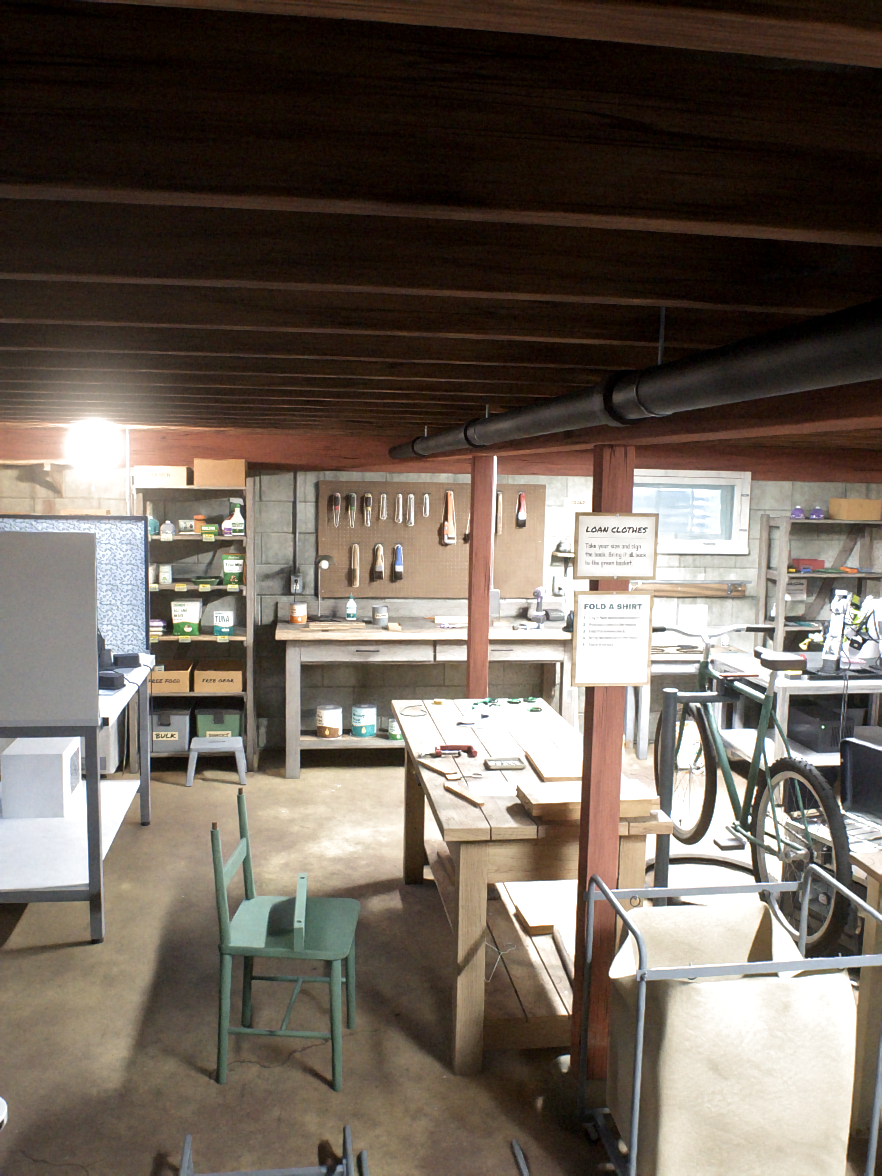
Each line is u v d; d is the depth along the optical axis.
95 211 1.228
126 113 0.845
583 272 1.320
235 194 0.866
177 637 6.103
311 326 1.672
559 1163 2.712
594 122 0.901
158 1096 2.968
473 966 3.080
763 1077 2.376
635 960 2.764
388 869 4.758
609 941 2.857
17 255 1.221
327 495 6.580
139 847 4.957
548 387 2.964
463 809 3.127
